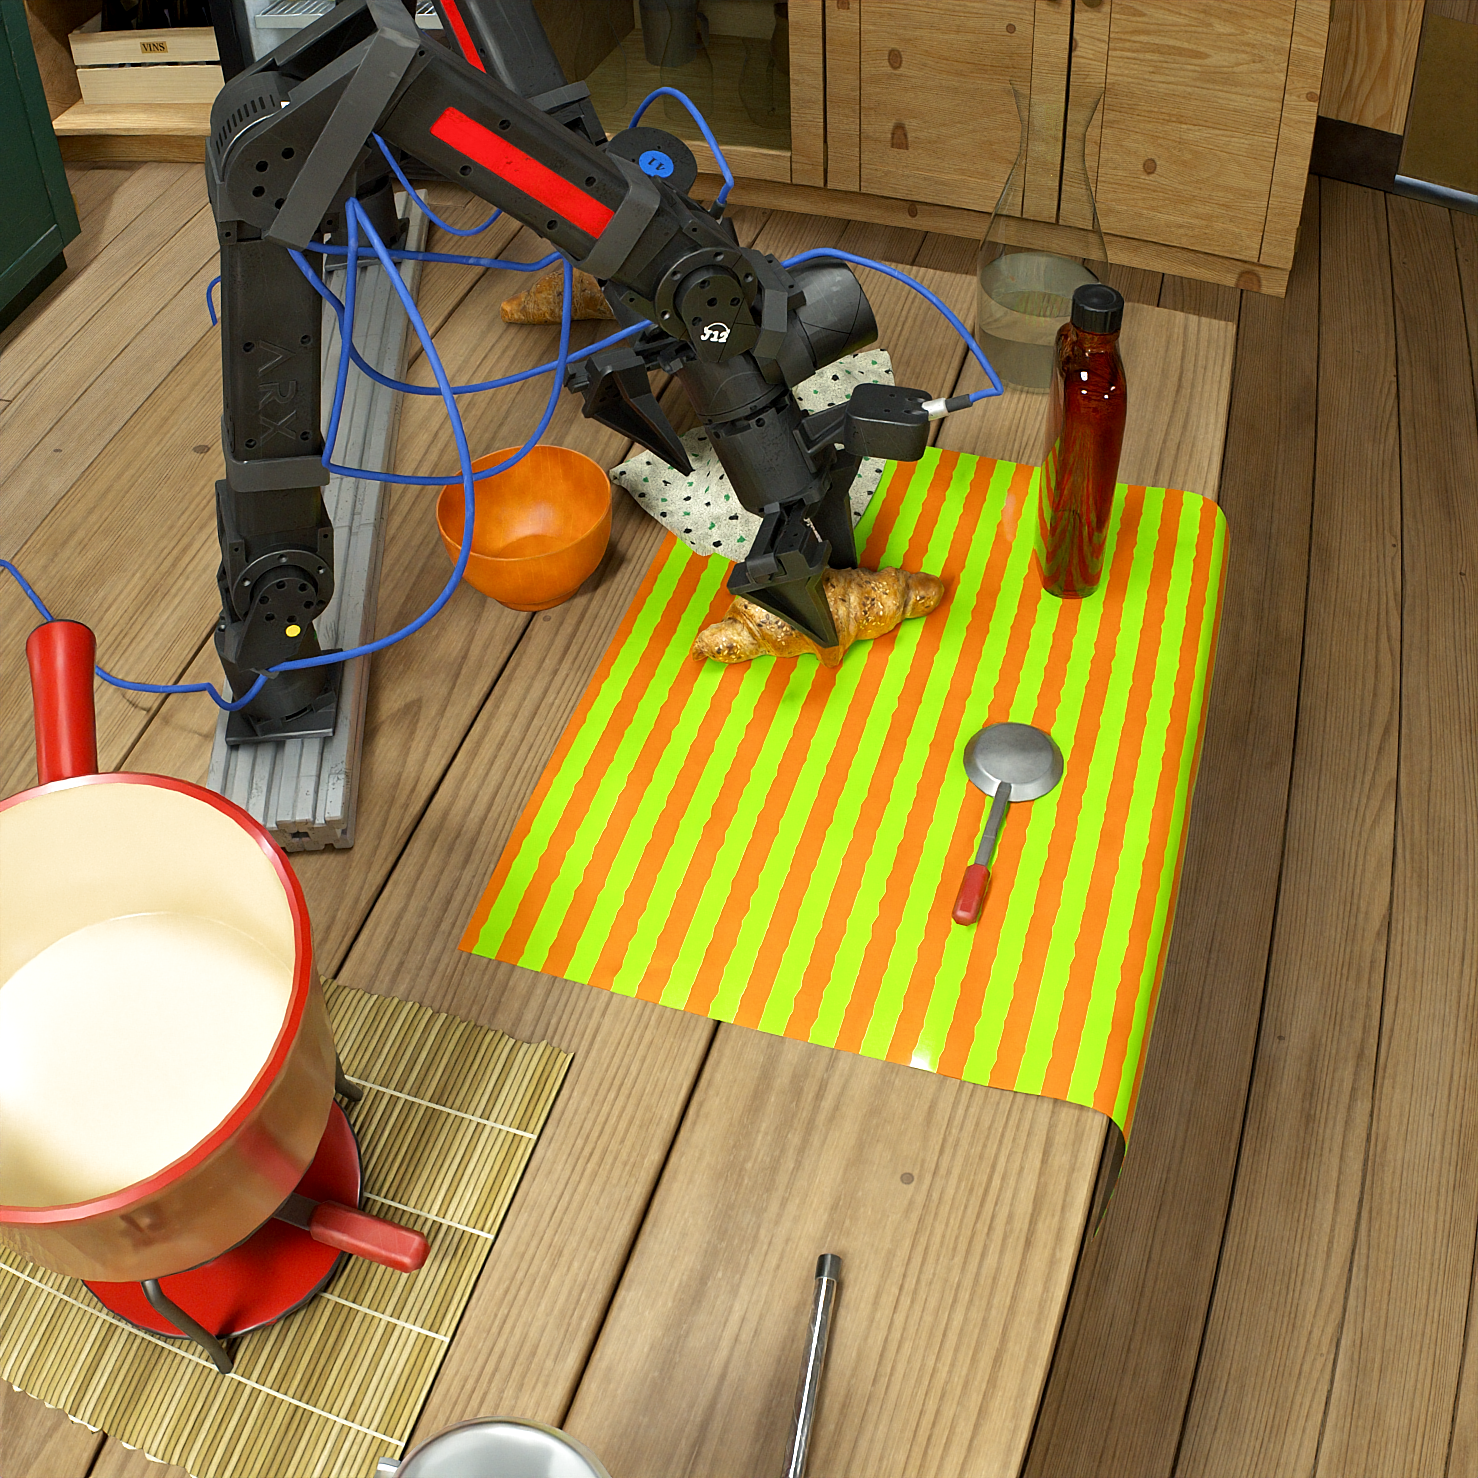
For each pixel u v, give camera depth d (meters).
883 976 0.853
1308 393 2.421
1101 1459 1.341
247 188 0.679
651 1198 0.778
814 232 2.762
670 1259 0.746
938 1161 0.778
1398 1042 1.631
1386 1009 1.661
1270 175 2.378
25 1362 0.692
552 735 0.978
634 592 1.061
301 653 0.913
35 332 2.695
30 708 1.009
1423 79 2.730
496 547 1.072
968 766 0.943
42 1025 0.688
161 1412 0.679
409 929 0.883
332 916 0.890
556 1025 0.839
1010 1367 0.700
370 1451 0.671
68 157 3.191
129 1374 0.692
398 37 0.656
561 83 1.035
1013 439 1.160
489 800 0.945
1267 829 1.840
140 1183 0.542
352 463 1.119
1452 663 2.013
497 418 1.196
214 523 1.128
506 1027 0.839
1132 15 2.251
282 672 0.909
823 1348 0.698
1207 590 1.050
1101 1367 1.407
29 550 1.121
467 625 1.045
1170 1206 1.521
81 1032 0.686
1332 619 2.074
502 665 1.024
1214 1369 1.395
